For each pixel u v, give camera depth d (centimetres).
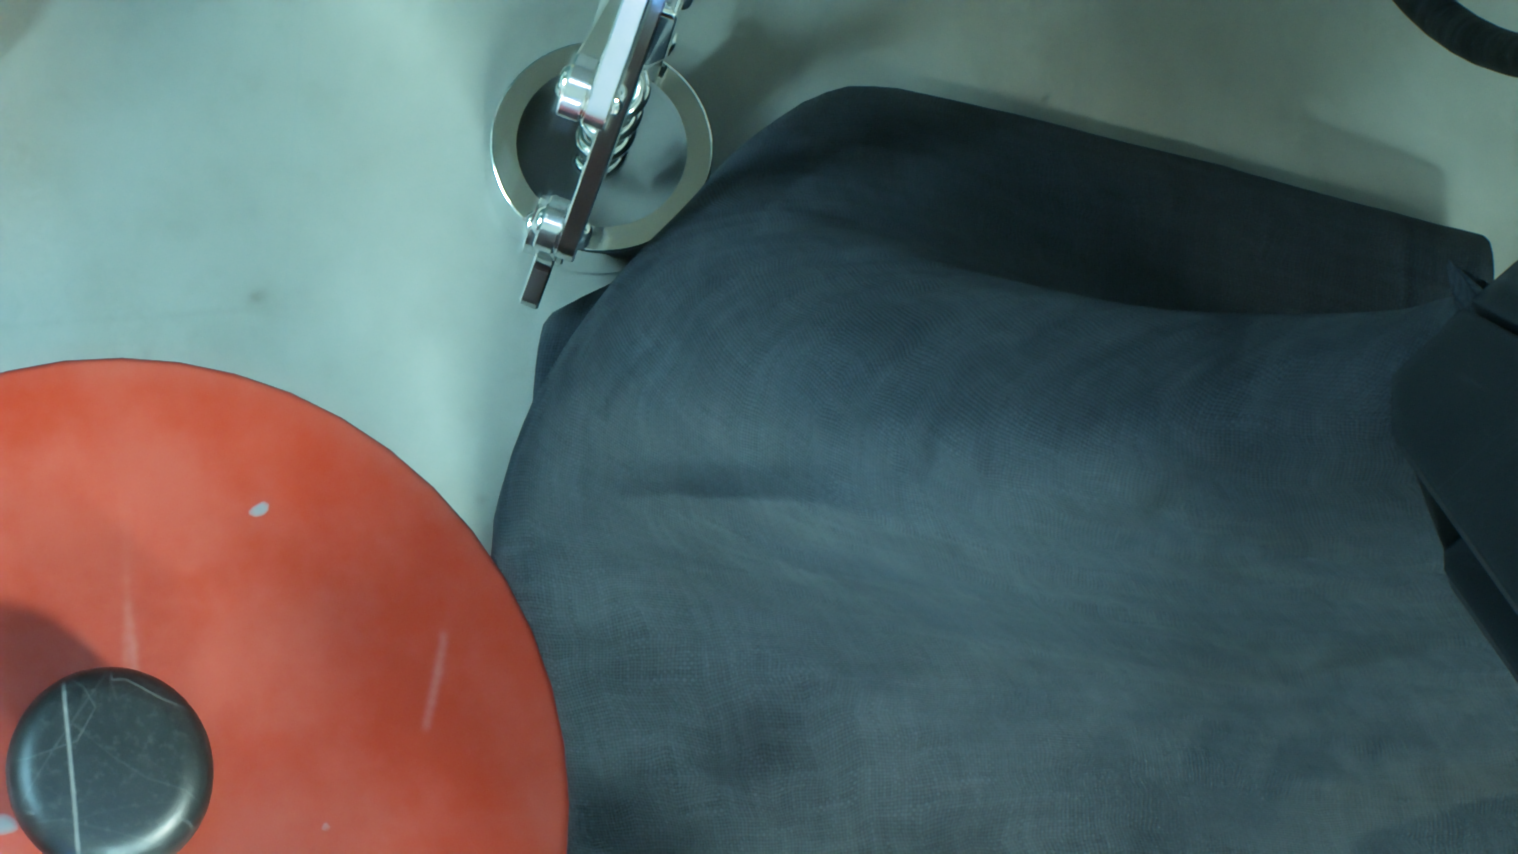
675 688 52.4
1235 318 41.2
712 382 47.8
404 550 45.0
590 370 50.4
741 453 47.6
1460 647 44.2
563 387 51.0
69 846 42.0
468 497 54.3
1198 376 40.2
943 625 49.3
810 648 51.7
